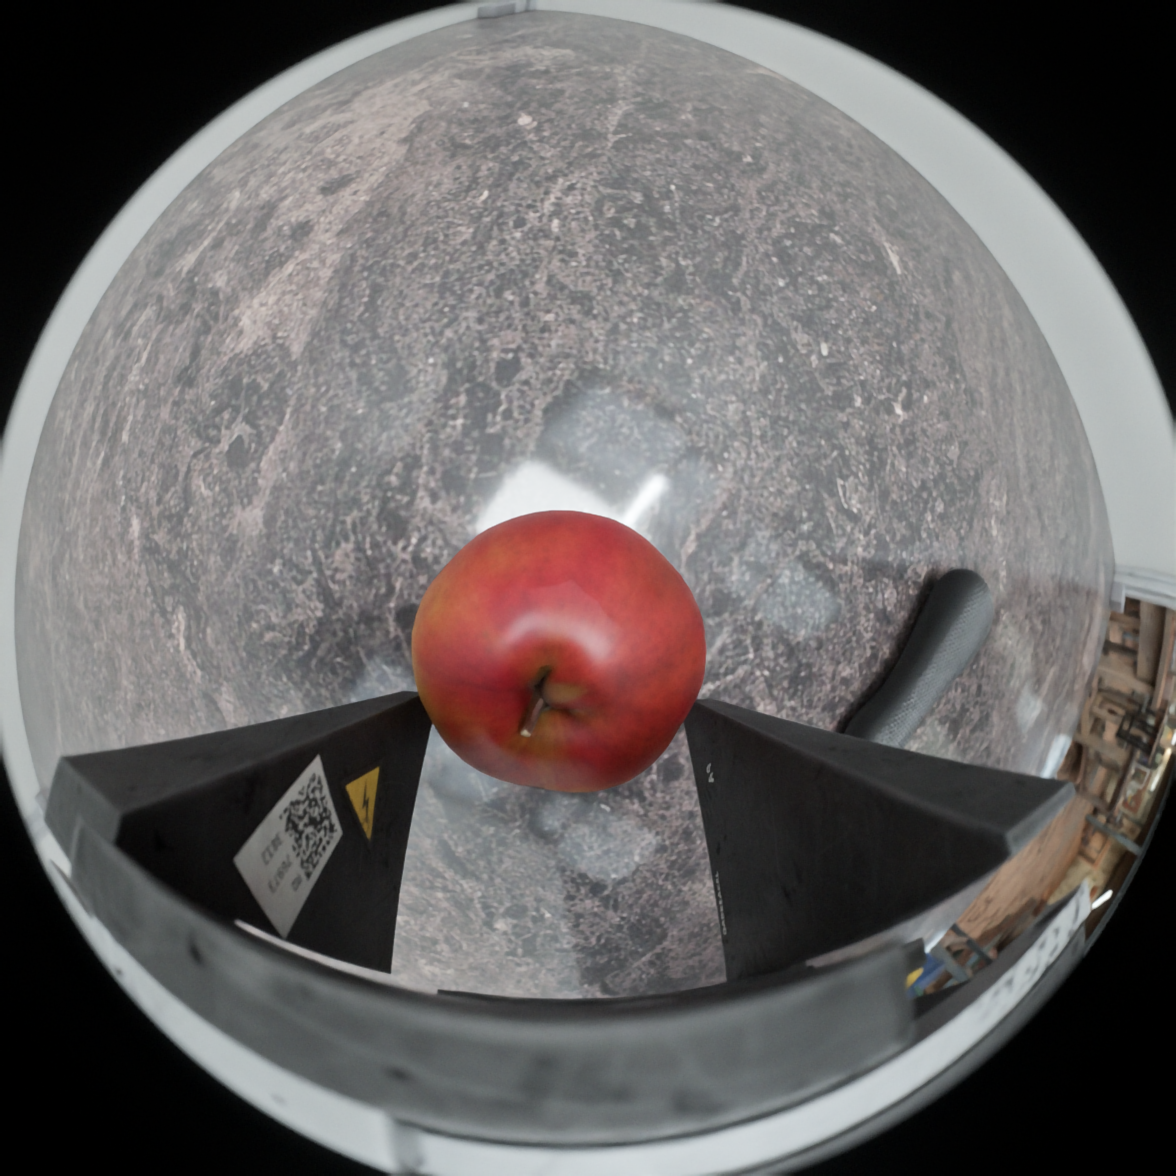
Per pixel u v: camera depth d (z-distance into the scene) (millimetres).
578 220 122
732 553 146
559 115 107
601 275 127
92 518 105
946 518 157
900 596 158
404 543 133
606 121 111
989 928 1832
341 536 130
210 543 122
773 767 64
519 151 111
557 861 156
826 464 146
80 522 102
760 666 153
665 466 139
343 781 57
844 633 156
